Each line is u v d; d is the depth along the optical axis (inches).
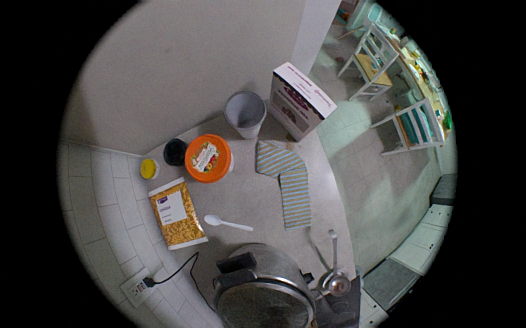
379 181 50.74
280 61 11.03
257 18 5.84
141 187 14.86
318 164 16.08
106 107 6.29
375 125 48.93
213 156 11.90
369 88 54.95
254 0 4.37
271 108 15.17
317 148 16.25
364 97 54.42
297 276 10.40
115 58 3.75
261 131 16.52
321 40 8.80
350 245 15.02
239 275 8.59
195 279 14.93
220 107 15.66
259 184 16.00
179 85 9.39
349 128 53.06
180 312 9.25
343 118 53.48
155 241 13.32
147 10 2.47
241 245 15.40
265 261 11.10
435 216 34.34
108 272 4.97
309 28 7.28
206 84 10.85
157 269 11.02
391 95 54.69
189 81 9.53
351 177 51.26
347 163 51.79
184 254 15.31
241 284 8.41
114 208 9.29
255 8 4.99
